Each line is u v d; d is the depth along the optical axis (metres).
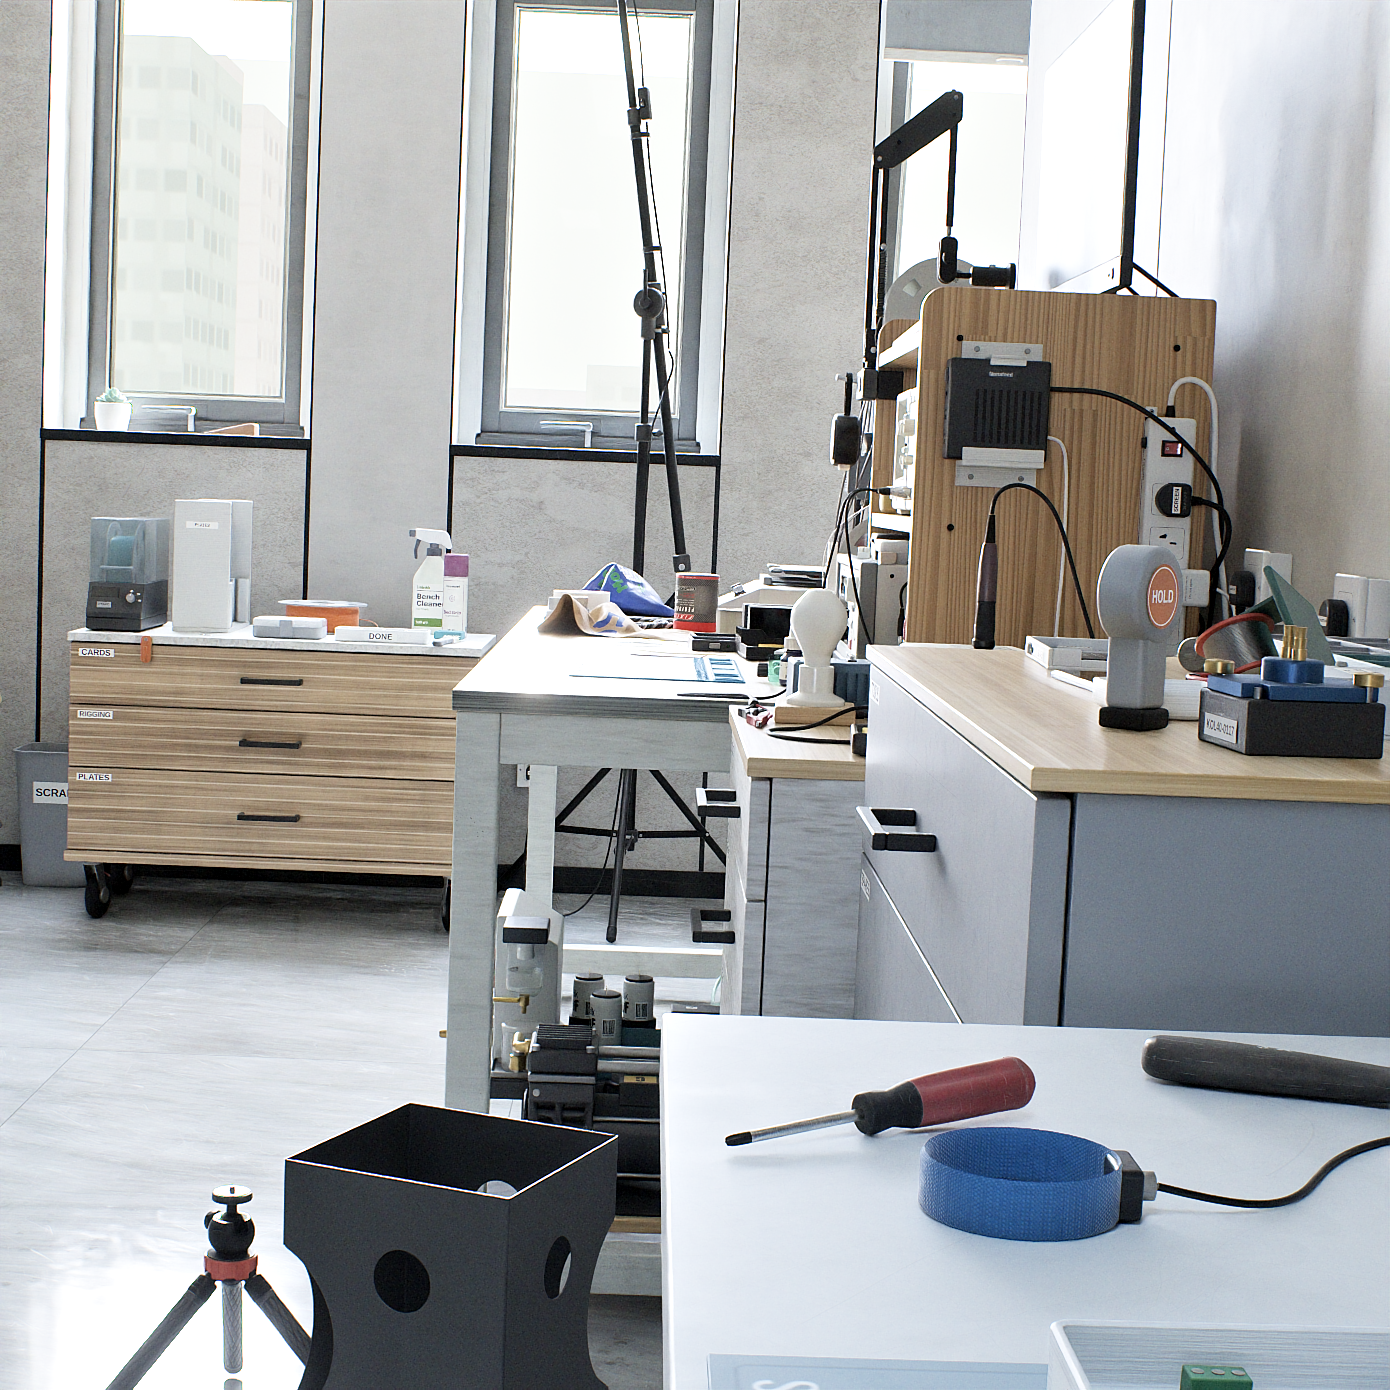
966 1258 0.705
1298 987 1.158
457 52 5.458
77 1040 3.990
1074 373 2.712
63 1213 3.063
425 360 5.523
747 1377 0.597
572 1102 2.821
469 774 2.659
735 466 5.559
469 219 5.681
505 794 5.622
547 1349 1.700
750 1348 0.623
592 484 5.557
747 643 3.359
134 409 5.734
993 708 1.454
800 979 2.123
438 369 5.525
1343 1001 1.159
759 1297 0.663
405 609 5.576
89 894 5.034
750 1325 0.640
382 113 5.468
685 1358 0.614
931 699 1.551
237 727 4.978
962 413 2.664
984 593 2.173
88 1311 2.710
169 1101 3.632
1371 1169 0.817
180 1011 4.239
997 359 2.654
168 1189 3.187
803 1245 0.711
